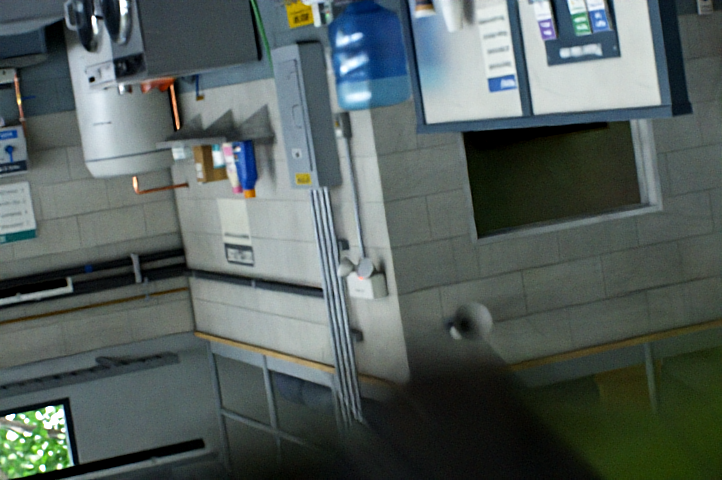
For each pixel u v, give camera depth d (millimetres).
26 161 10343
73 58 10203
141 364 10506
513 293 8004
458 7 6152
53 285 10126
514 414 144
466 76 6312
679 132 8283
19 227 10484
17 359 10510
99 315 10676
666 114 5096
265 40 8673
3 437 19836
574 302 8114
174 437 10944
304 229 8772
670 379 110
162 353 10736
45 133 10532
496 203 11573
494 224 11572
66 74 10566
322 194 8299
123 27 8807
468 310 7710
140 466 9403
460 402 146
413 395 146
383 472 141
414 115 7811
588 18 5407
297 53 8105
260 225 9397
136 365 10495
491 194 11559
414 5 6618
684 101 5089
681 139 8288
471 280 7930
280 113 8421
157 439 10906
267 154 9096
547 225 8061
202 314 10709
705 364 110
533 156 11658
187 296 10865
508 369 150
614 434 104
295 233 8905
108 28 9057
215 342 10685
